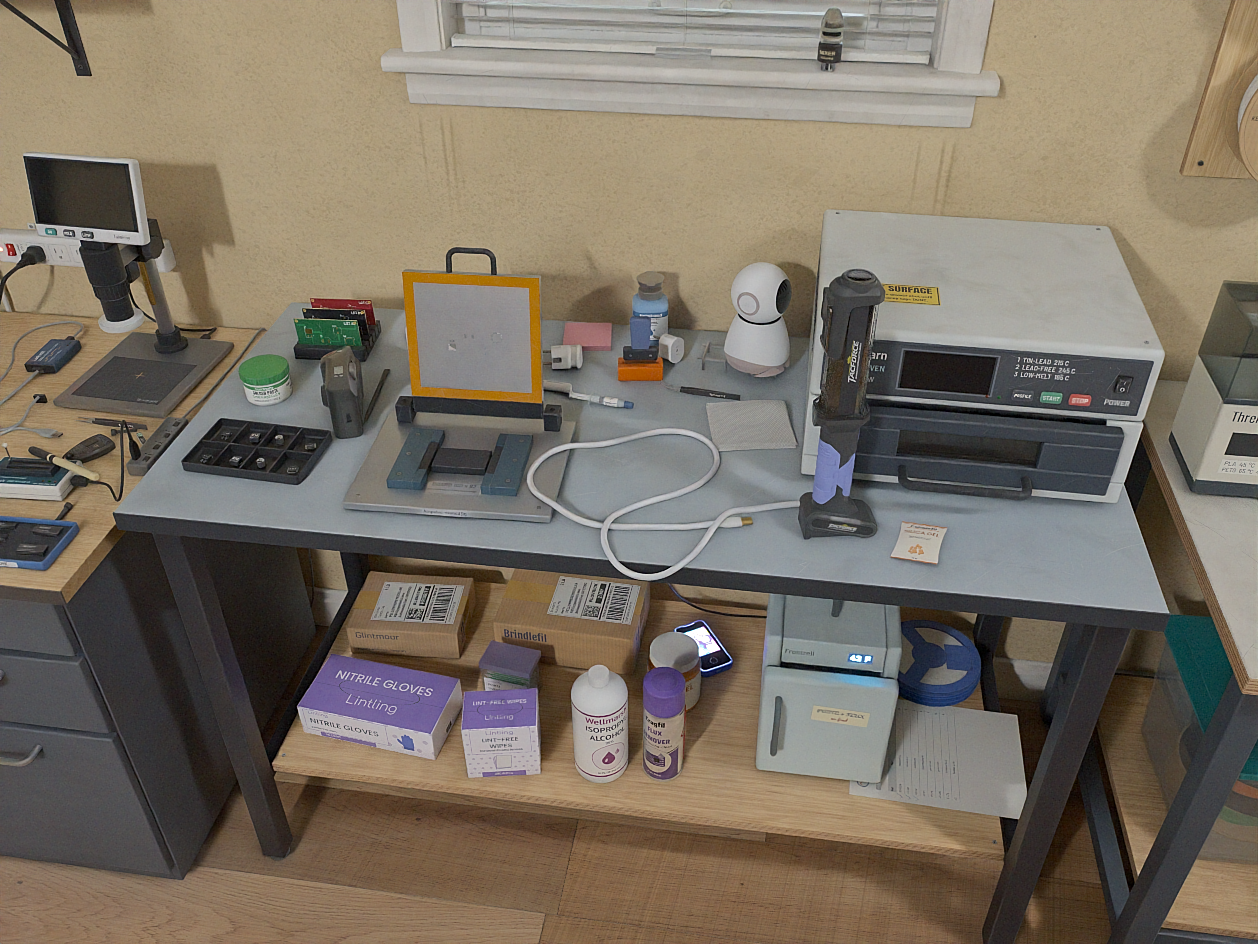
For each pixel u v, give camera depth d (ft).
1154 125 4.966
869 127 5.162
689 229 5.604
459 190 5.665
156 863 5.835
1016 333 4.224
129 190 5.105
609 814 6.465
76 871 6.178
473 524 4.517
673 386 5.343
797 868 6.169
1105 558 4.325
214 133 5.684
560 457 4.812
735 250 5.634
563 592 6.533
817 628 5.377
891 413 4.388
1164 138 4.993
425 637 6.406
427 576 6.780
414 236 5.864
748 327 5.212
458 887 6.084
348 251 5.979
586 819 6.443
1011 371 4.243
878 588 4.211
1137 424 4.303
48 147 5.877
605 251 5.748
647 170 5.451
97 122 5.746
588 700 5.439
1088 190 5.183
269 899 6.031
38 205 5.230
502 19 5.353
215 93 5.552
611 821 6.426
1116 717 6.323
